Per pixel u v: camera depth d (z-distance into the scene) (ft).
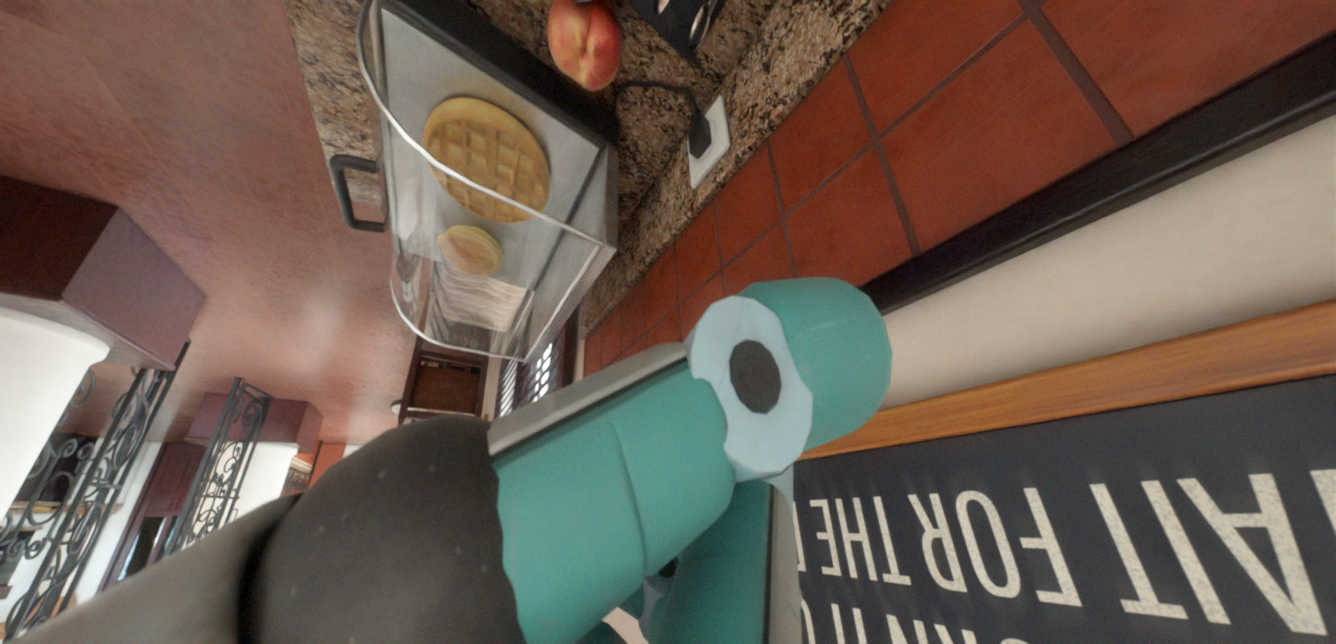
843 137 1.054
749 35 1.477
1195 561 0.460
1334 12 0.443
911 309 0.847
